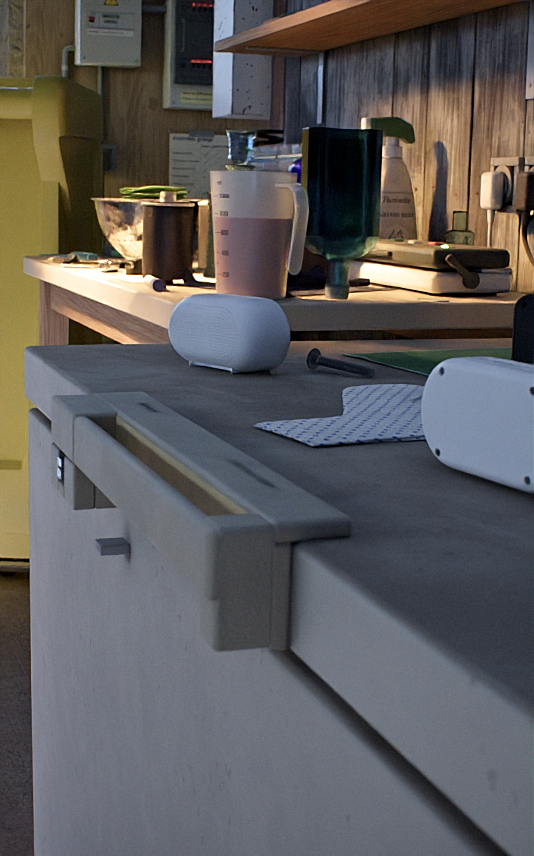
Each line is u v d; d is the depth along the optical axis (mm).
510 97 1956
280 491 718
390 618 548
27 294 3036
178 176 4026
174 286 1886
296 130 2813
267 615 658
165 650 924
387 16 2109
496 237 2016
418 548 648
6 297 3038
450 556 634
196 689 850
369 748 586
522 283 1947
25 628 3070
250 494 709
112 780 1116
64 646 1311
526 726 443
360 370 1258
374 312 1674
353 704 589
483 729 472
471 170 2082
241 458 805
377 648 560
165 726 932
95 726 1176
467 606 556
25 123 2956
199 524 657
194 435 879
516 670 481
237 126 4061
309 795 658
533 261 1789
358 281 1934
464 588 582
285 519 656
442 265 1789
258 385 1192
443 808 524
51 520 1354
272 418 1017
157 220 1875
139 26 3820
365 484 790
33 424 1442
